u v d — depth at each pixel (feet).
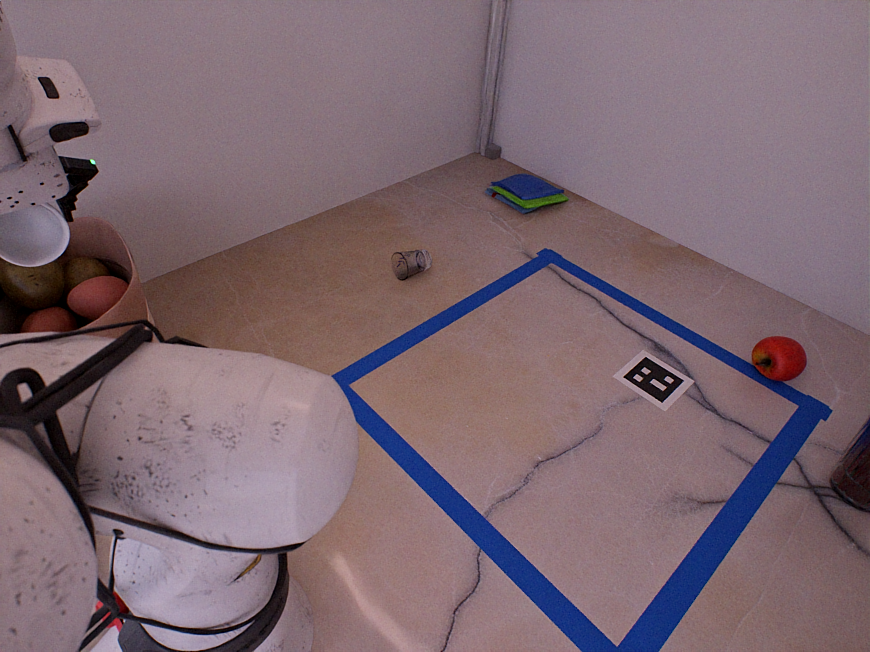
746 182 3.177
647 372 2.761
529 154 4.254
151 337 1.075
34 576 0.589
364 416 2.484
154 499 0.894
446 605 1.900
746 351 2.906
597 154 3.816
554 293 3.200
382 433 2.420
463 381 2.666
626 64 3.399
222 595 1.224
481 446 2.392
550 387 2.661
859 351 2.943
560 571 2.003
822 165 2.866
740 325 3.059
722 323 3.065
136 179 2.798
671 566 2.034
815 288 3.145
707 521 2.174
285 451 0.904
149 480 0.888
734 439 2.477
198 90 2.779
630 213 3.822
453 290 3.182
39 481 0.653
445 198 3.957
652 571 2.017
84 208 2.700
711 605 1.937
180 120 2.795
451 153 4.351
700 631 1.872
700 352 2.885
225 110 2.927
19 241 2.104
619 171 3.747
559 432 2.465
